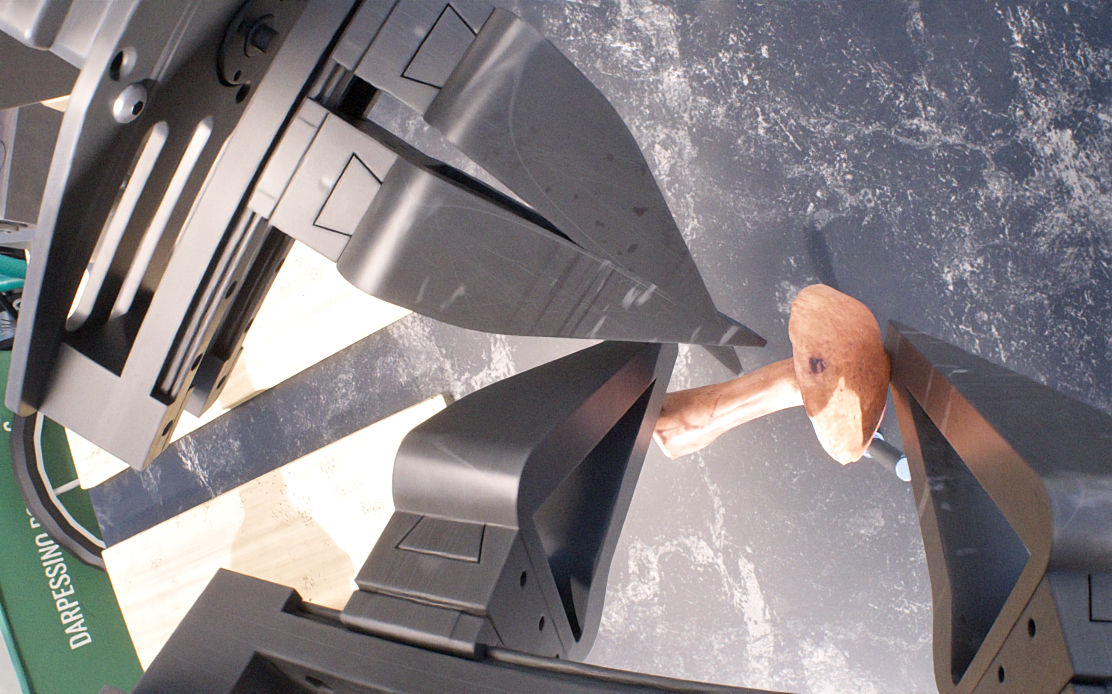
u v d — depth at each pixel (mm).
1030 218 340
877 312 364
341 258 89
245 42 93
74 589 920
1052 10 333
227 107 103
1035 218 339
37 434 926
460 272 90
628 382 115
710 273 390
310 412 464
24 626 821
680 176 395
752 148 383
